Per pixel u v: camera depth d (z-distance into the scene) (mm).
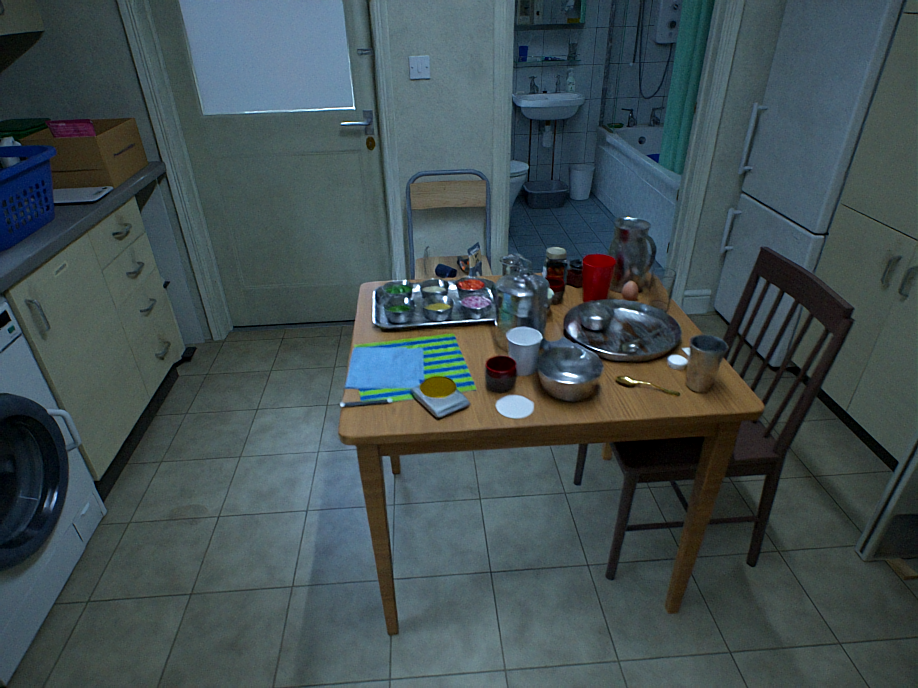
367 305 1653
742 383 1283
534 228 4276
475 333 1501
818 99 2187
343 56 2476
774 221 2500
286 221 2825
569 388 1203
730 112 2582
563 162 4857
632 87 4581
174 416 2457
